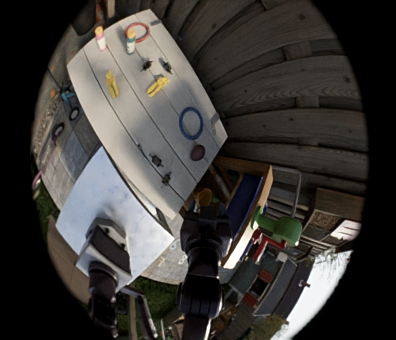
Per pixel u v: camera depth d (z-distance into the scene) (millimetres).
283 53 210
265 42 219
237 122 619
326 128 190
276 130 438
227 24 269
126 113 314
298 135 342
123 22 193
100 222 253
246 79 394
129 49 240
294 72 209
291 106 321
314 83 160
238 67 402
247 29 225
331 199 208
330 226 197
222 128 607
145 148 375
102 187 287
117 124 297
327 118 169
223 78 506
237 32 259
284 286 1275
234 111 616
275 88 317
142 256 391
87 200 237
